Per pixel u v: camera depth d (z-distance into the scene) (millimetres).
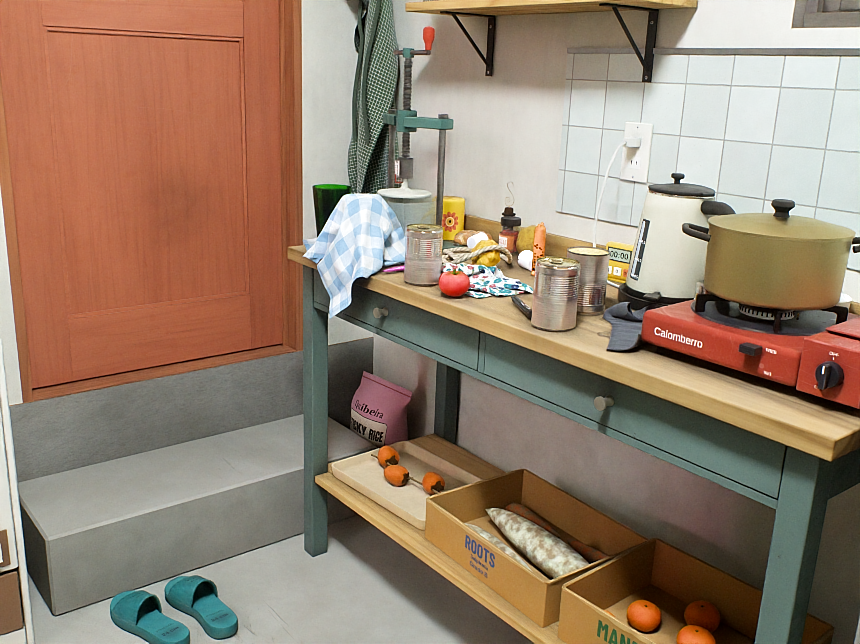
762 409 1111
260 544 2227
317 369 2064
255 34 2286
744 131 1596
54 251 2102
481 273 1720
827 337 1127
